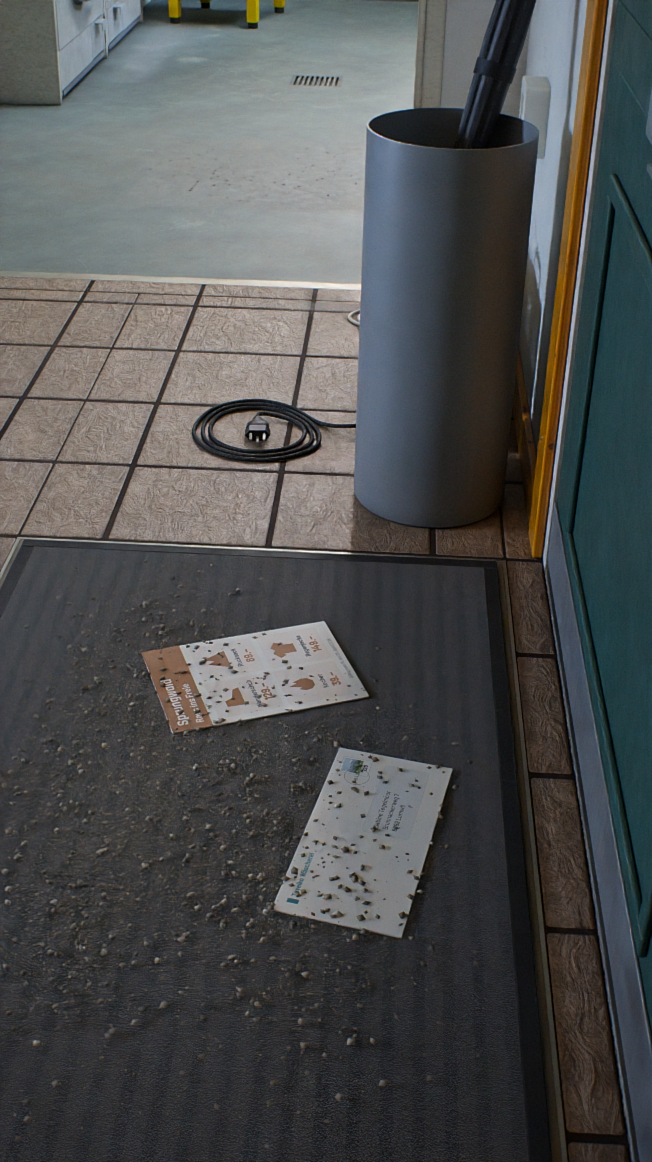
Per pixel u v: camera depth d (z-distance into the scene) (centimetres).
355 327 232.7
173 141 336.0
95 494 180.3
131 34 455.0
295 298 244.1
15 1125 98.0
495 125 162.5
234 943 113.4
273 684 144.0
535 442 182.7
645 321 110.1
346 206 292.4
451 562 166.4
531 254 199.2
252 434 194.2
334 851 122.7
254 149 331.0
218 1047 104.4
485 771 133.0
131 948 112.7
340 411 204.1
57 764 132.5
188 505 178.2
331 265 259.7
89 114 358.2
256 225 279.8
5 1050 103.6
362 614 156.2
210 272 254.9
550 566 161.4
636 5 120.5
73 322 232.1
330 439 195.7
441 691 144.0
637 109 117.9
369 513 177.5
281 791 129.9
